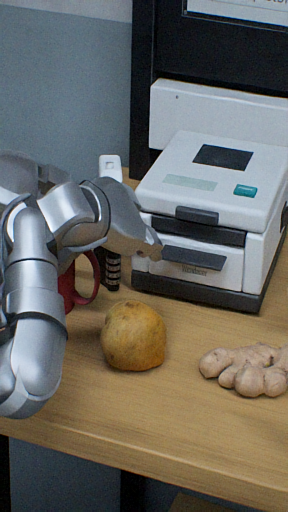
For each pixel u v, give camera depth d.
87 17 1.650
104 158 1.366
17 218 1.033
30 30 1.696
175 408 1.118
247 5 1.499
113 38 1.647
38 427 1.094
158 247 1.191
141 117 1.613
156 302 1.318
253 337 1.253
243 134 1.548
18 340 0.969
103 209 1.083
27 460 2.058
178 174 1.327
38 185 1.213
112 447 1.067
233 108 1.538
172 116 1.579
